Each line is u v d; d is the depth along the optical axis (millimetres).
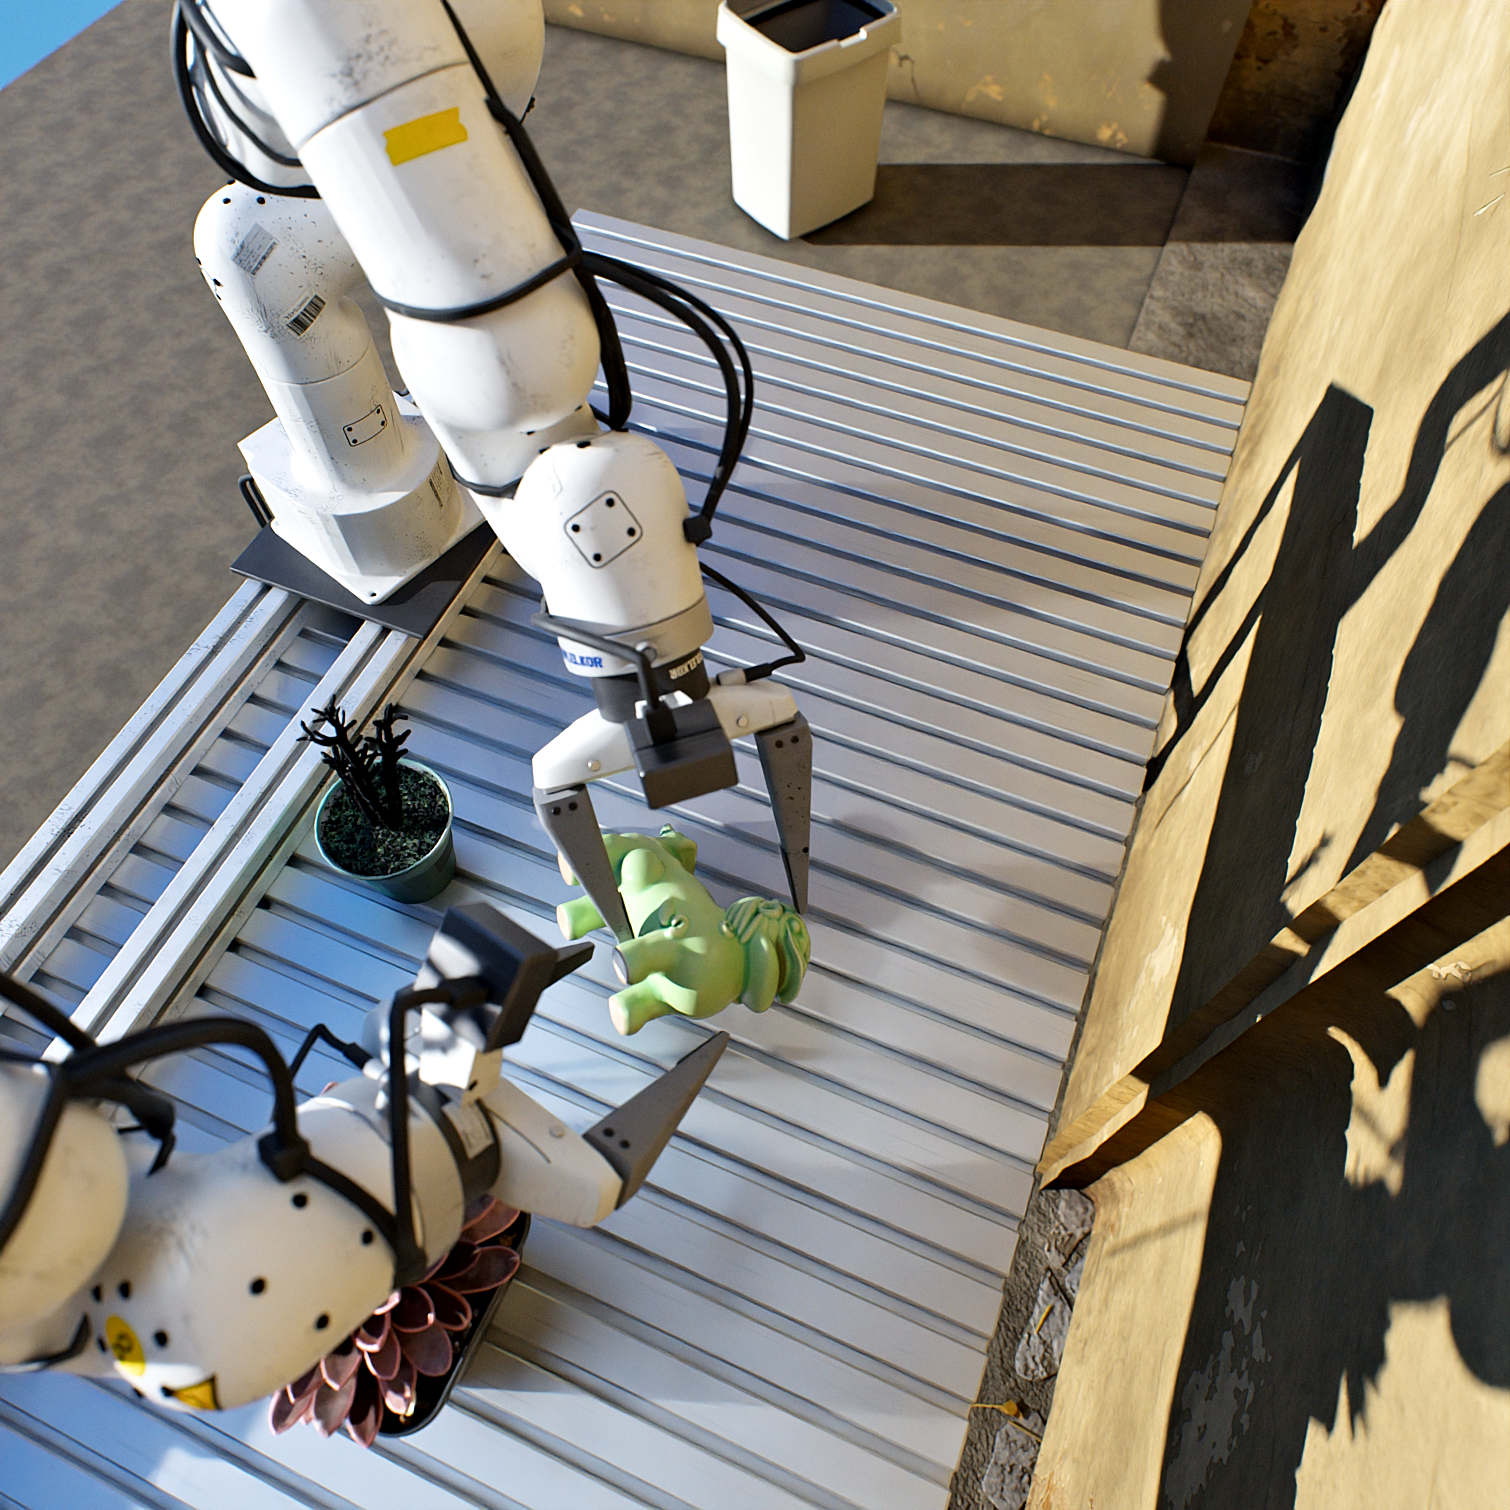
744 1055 715
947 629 888
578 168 2456
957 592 918
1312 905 666
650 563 506
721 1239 658
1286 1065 839
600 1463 611
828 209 2298
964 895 770
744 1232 671
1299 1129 820
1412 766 647
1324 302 1607
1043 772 834
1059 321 2187
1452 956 635
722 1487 595
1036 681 862
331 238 660
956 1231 660
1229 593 1535
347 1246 365
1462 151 1090
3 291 2248
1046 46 2347
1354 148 1901
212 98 469
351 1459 603
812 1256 654
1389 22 2036
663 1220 664
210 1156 382
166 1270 334
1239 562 1550
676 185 2422
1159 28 2237
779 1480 607
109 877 780
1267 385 1892
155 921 720
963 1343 631
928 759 826
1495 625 596
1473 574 653
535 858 799
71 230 2349
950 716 846
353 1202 367
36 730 1710
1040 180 2426
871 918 762
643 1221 663
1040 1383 1249
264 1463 612
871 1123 692
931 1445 605
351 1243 367
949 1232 660
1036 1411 1235
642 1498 603
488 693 859
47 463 2001
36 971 757
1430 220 1115
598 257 456
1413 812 626
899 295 1099
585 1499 593
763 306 1091
